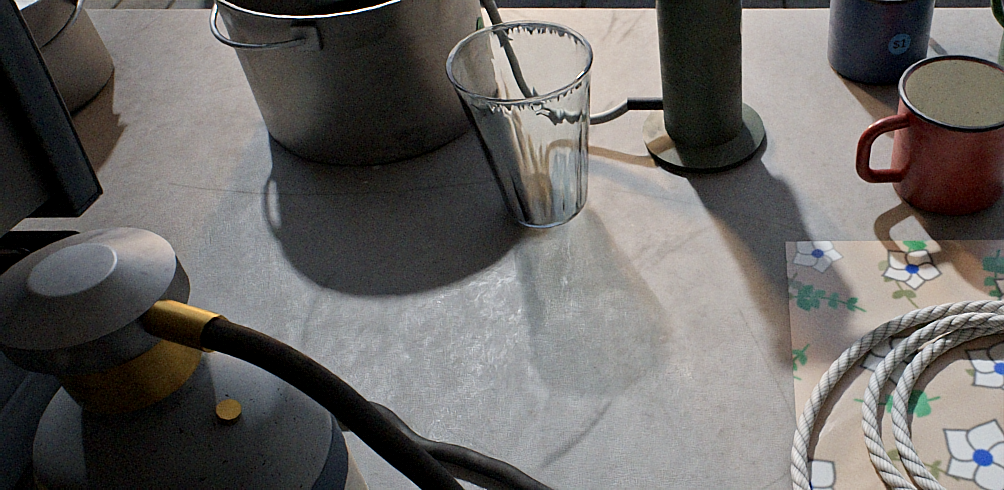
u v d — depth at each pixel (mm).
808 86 814
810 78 822
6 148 527
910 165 689
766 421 574
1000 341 620
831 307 638
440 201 706
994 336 623
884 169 702
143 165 729
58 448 339
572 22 877
